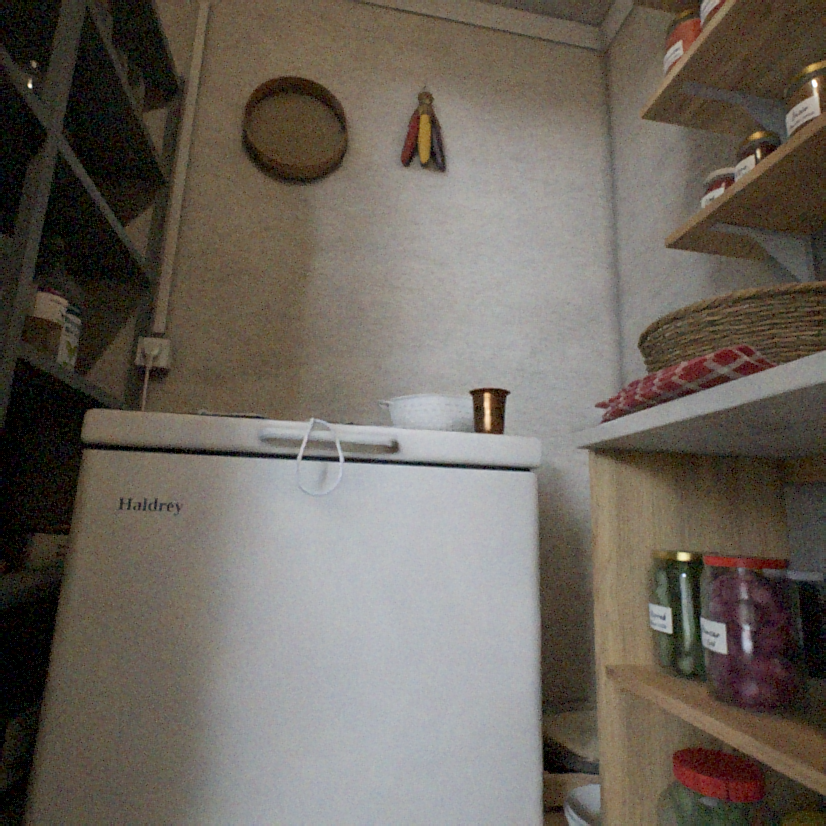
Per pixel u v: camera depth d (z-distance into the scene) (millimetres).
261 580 853
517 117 1807
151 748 780
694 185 1402
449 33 1823
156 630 811
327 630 856
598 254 1759
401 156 1664
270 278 1534
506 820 850
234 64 1647
